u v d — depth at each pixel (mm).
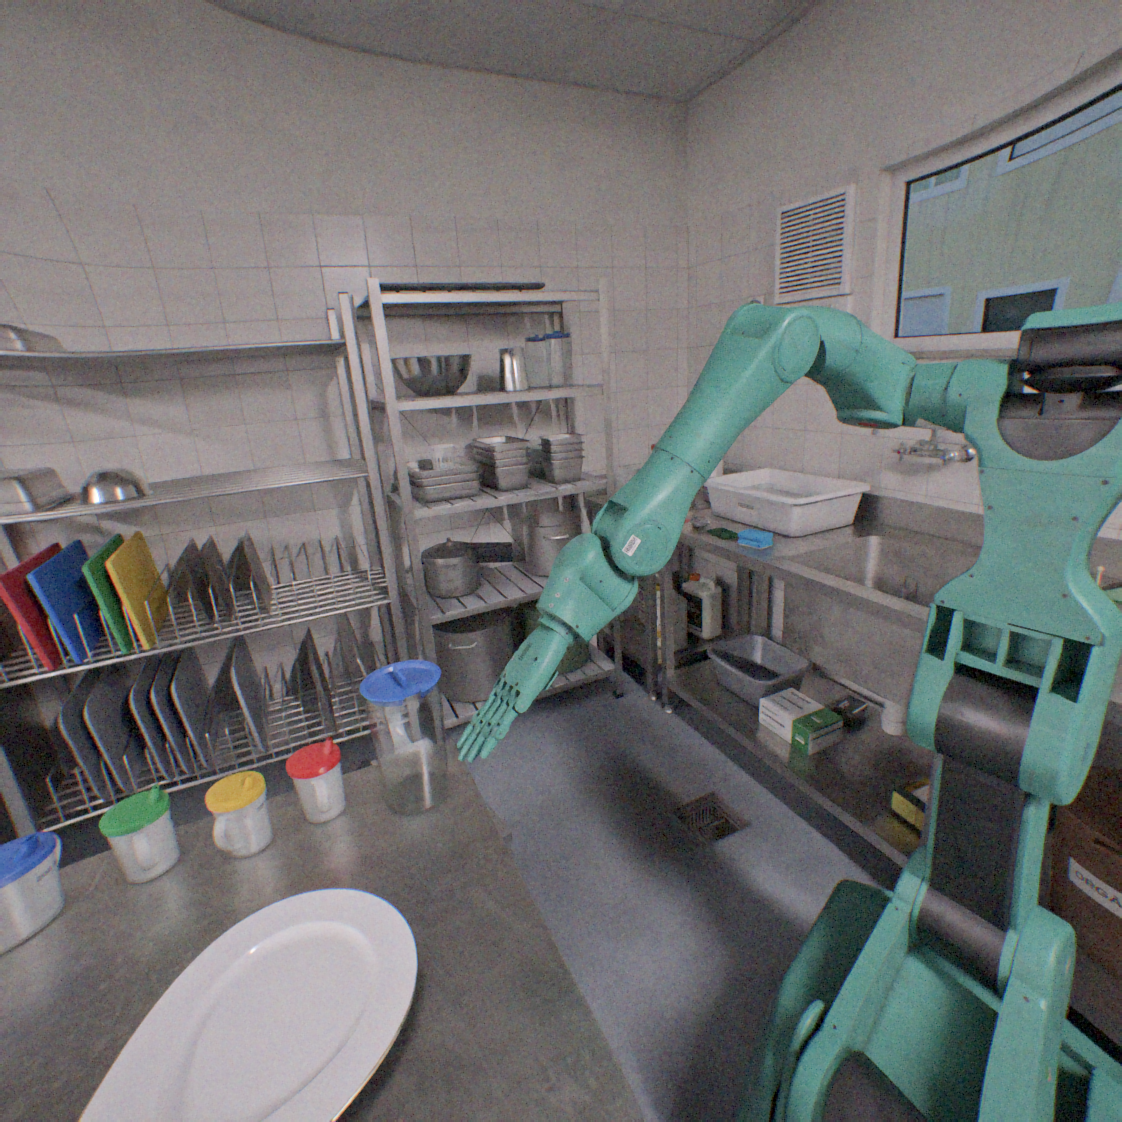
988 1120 845
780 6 2025
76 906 770
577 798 2163
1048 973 891
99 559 1821
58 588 1776
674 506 714
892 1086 902
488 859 793
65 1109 590
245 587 2354
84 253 1902
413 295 1961
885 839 1666
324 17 1923
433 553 2402
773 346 698
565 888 1799
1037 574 755
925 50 1771
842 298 2113
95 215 1895
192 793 2318
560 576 713
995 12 1647
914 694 873
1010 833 857
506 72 2283
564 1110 519
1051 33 1564
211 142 1968
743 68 2343
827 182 2107
